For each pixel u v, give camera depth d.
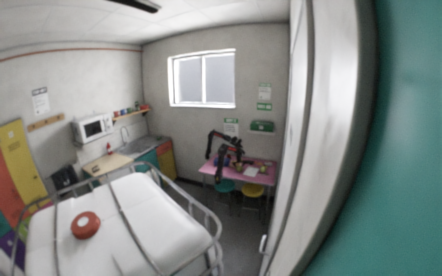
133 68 2.237
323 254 0.103
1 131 0.356
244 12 1.352
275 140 2.113
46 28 0.554
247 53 1.829
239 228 1.966
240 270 1.384
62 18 0.588
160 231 0.658
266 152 2.215
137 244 0.567
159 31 1.755
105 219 0.661
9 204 0.380
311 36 0.248
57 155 1.225
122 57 1.966
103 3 0.708
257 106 2.033
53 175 1.115
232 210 2.295
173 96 2.497
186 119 2.459
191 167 2.772
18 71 0.534
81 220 0.557
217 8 1.255
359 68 0.066
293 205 0.351
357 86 0.070
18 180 0.529
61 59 1.052
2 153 0.374
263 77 1.878
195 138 2.526
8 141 0.438
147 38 1.958
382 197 0.052
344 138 0.087
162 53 2.188
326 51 0.170
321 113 0.204
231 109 2.165
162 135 2.748
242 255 1.570
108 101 1.919
